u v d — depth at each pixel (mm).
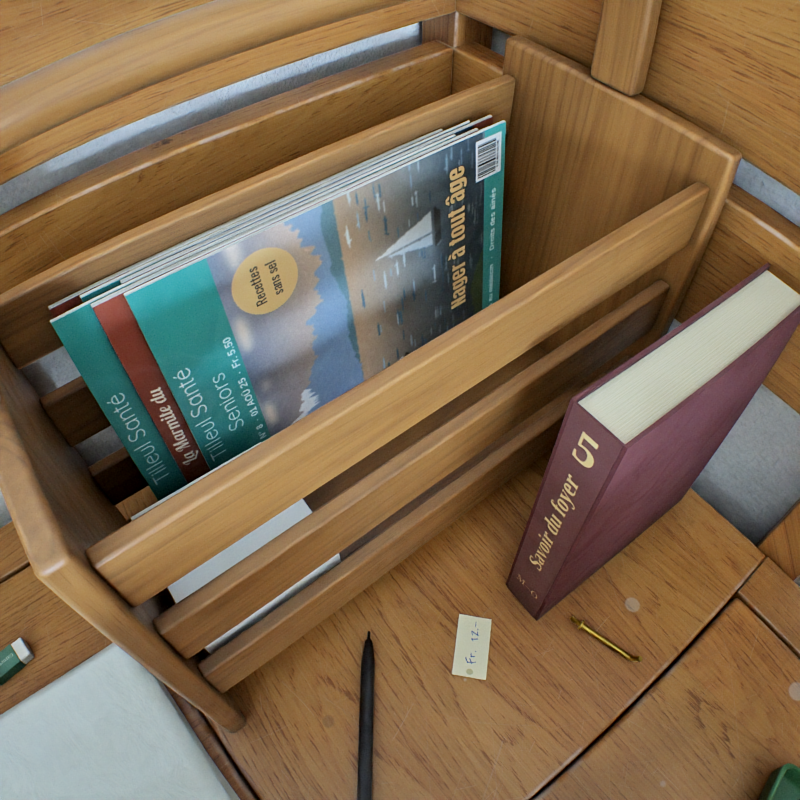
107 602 232
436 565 512
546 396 412
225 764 422
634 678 456
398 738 434
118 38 193
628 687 452
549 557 411
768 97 321
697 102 364
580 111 417
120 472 448
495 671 462
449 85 535
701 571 506
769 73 312
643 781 409
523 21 439
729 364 321
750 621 478
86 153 431
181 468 430
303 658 469
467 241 481
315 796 410
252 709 446
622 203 428
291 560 326
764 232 373
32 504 213
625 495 364
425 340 516
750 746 416
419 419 316
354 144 394
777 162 340
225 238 361
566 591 478
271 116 447
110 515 405
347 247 410
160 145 423
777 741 416
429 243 457
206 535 259
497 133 438
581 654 468
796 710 429
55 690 413
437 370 295
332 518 326
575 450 326
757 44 308
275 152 469
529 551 433
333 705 448
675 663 464
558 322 348
